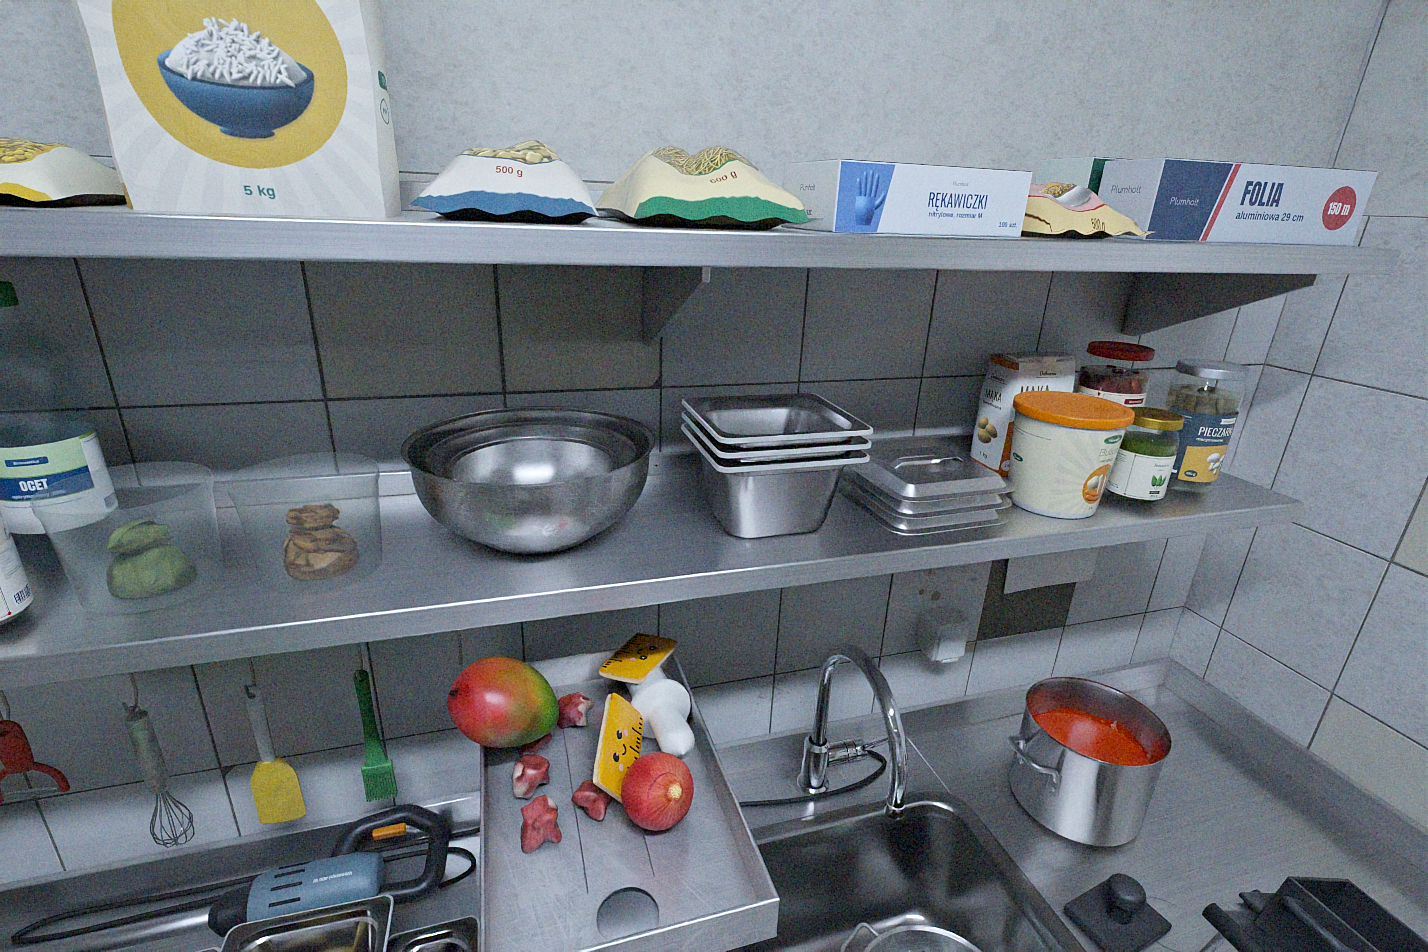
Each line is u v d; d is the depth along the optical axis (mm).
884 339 1009
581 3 755
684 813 667
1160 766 1043
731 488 758
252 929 815
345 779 1008
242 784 963
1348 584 1155
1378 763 1135
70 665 567
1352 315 1122
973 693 1345
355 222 514
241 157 516
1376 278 1088
